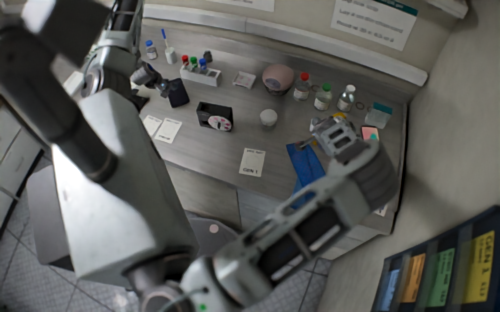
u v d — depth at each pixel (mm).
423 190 777
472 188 500
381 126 1077
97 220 384
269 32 1089
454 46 736
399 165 998
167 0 1142
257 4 1024
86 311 1497
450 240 513
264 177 999
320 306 1485
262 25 1071
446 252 506
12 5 1443
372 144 404
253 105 1148
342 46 1013
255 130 1092
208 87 1198
